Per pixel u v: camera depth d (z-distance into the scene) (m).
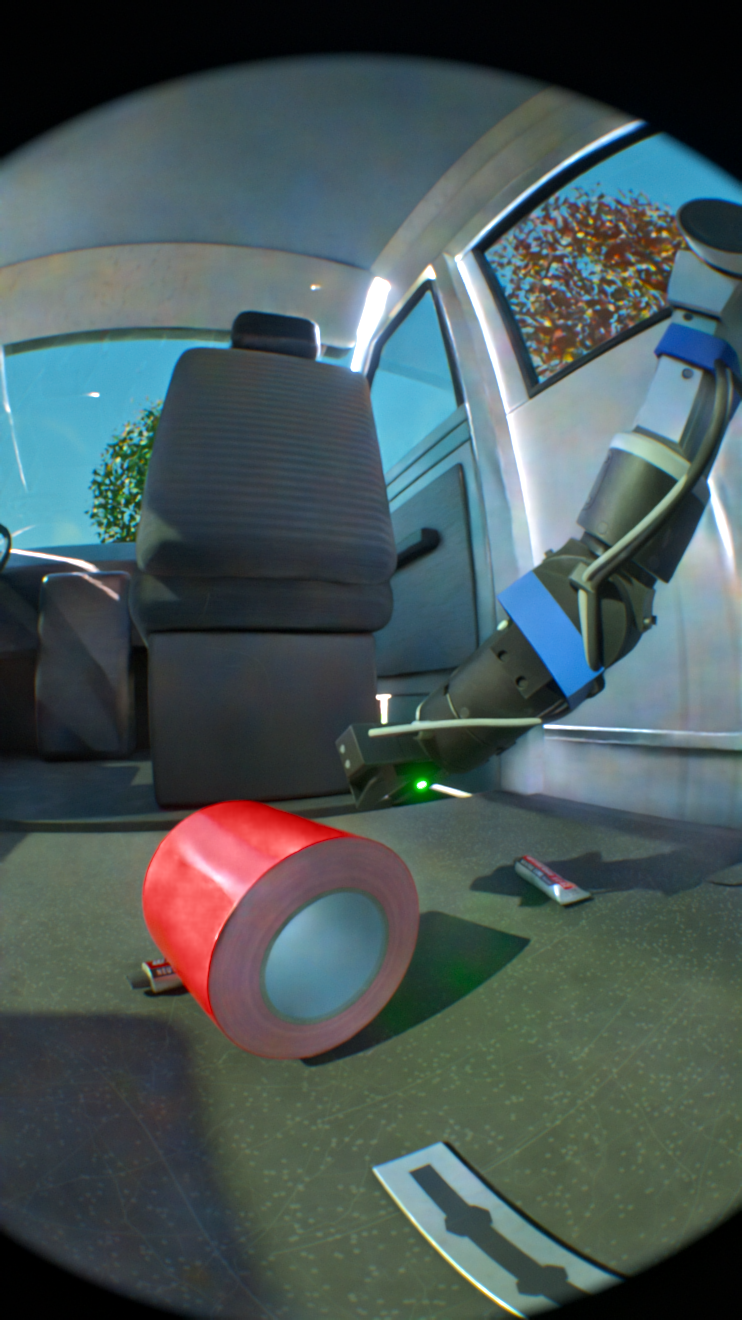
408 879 0.224
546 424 0.720
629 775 0.622
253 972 0.158
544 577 0.182
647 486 0.139
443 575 0.995
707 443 0.086
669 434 0.125
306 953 0.241
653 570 0.155
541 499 0.776
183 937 0.166
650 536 0.121
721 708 0.458
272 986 0.207
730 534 0.410
